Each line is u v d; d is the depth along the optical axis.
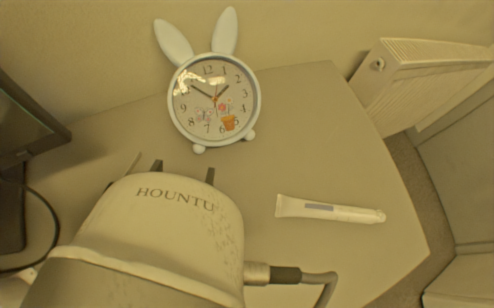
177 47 0.219
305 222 0.246
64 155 0.256
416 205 1.041
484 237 0.721
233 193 0.255
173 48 0.218
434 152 1.050
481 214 0.748
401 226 0.248
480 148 0.727
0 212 0.199
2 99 0.074
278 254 0.230
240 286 0.068
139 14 0.197
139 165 0.260
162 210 0.073
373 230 0.245
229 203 0.094
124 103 0.319
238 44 0.293
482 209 0.741
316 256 0.231
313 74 0.342
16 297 0.137
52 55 0.186
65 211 0.227
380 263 0.228
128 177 0.090
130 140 0.273
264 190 0.259
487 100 0.651
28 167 0.243
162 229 0.066
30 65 0.178
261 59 0.339
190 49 0.224
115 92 0.289
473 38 0.435
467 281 0.623
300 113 0.307
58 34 0.168
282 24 0.279
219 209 0.085
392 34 0.356
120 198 0.076
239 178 0.263
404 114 0.643
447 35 0.394
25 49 0.158
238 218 0.093
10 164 0.121
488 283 0.493
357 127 0.306
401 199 0.264
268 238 0.237
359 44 0.367
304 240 0.238
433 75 0.395
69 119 0.292
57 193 0.234
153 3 0.191
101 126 0.278
